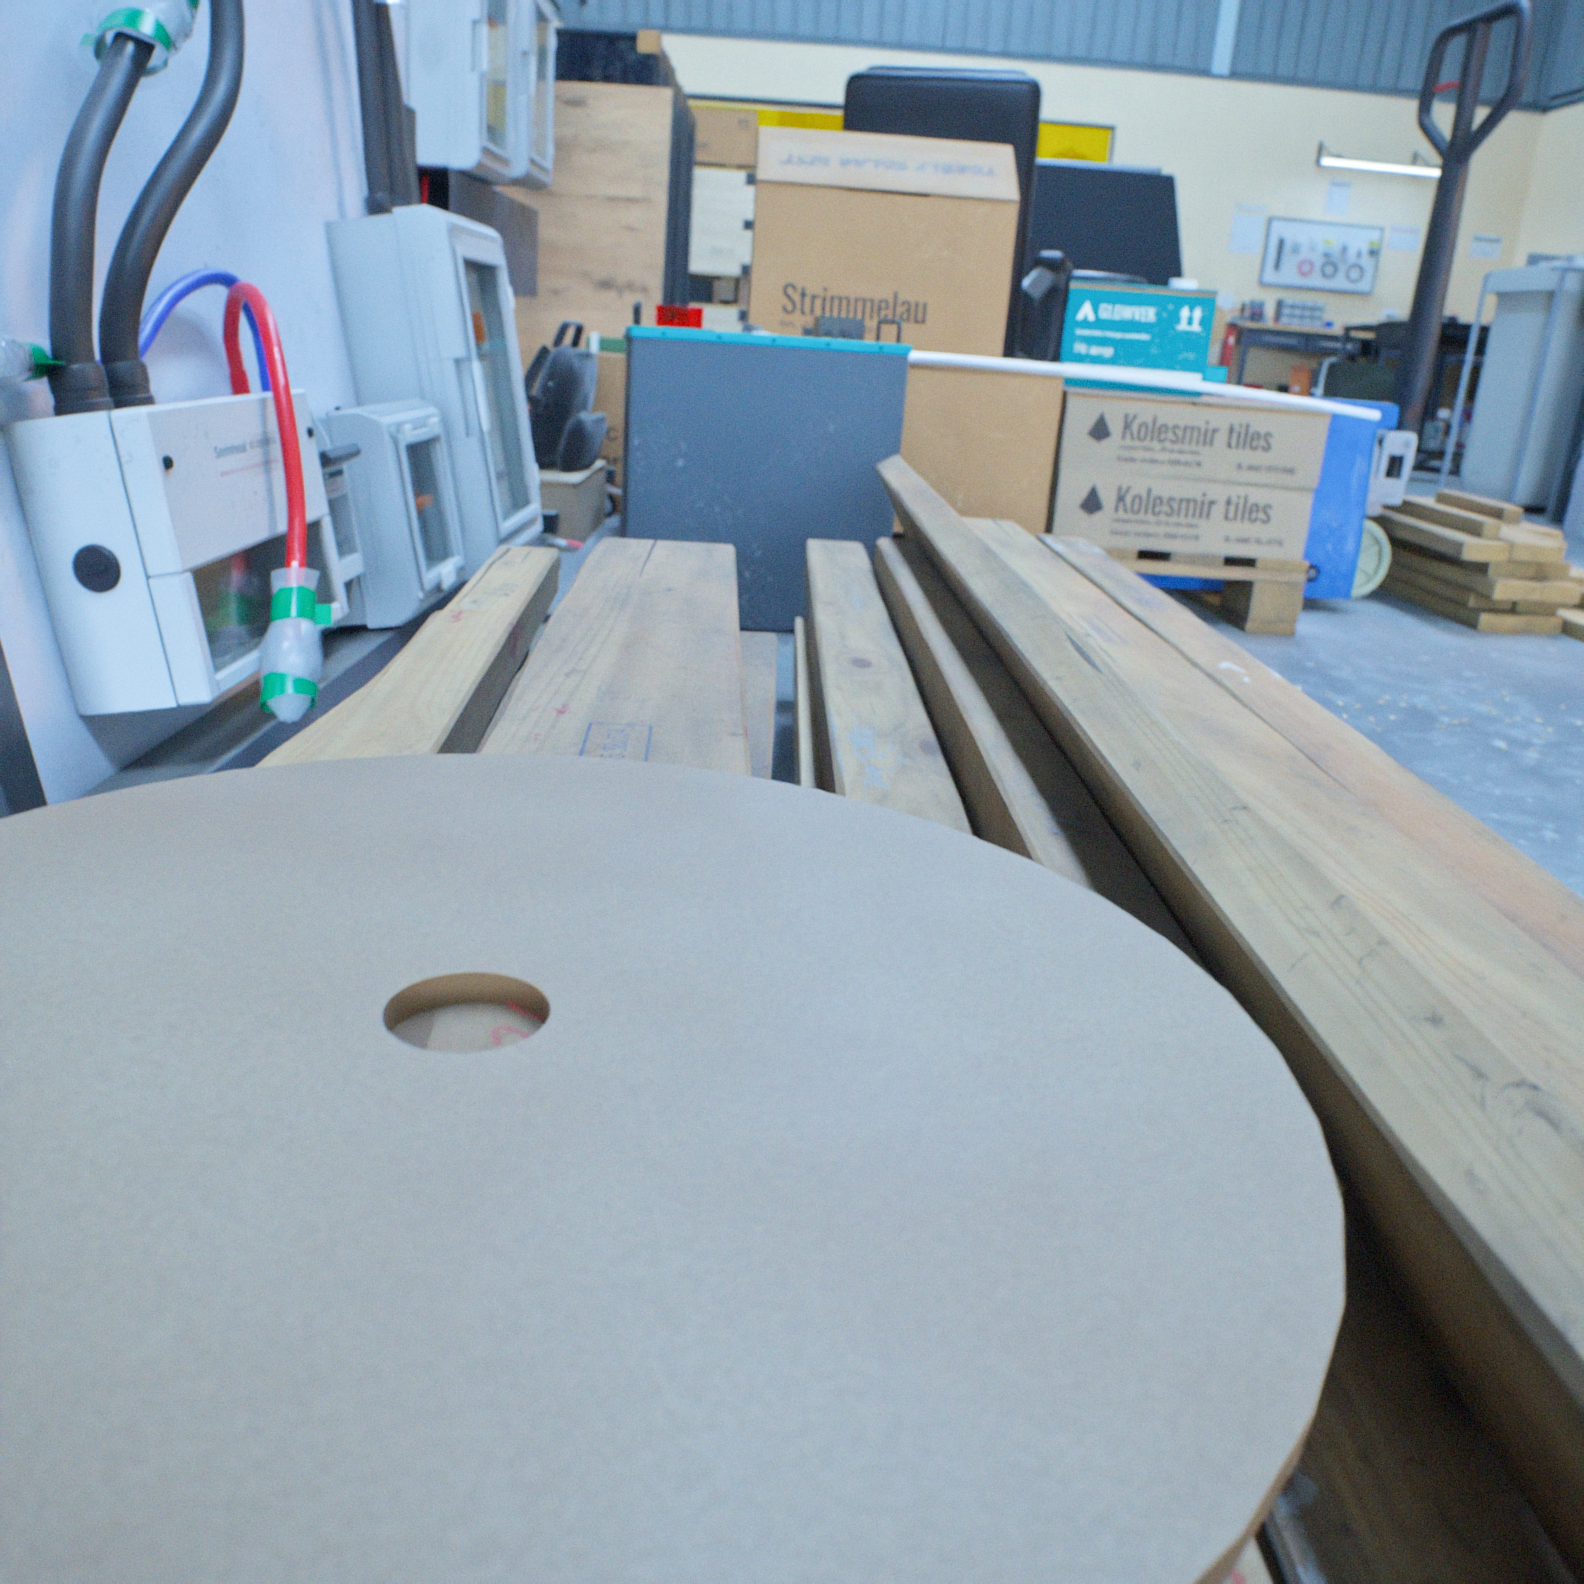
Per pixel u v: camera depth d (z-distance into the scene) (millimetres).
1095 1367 215
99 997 306
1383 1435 346
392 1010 317
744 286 7412
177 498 821
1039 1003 335
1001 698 868
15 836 392
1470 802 1547
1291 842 447
